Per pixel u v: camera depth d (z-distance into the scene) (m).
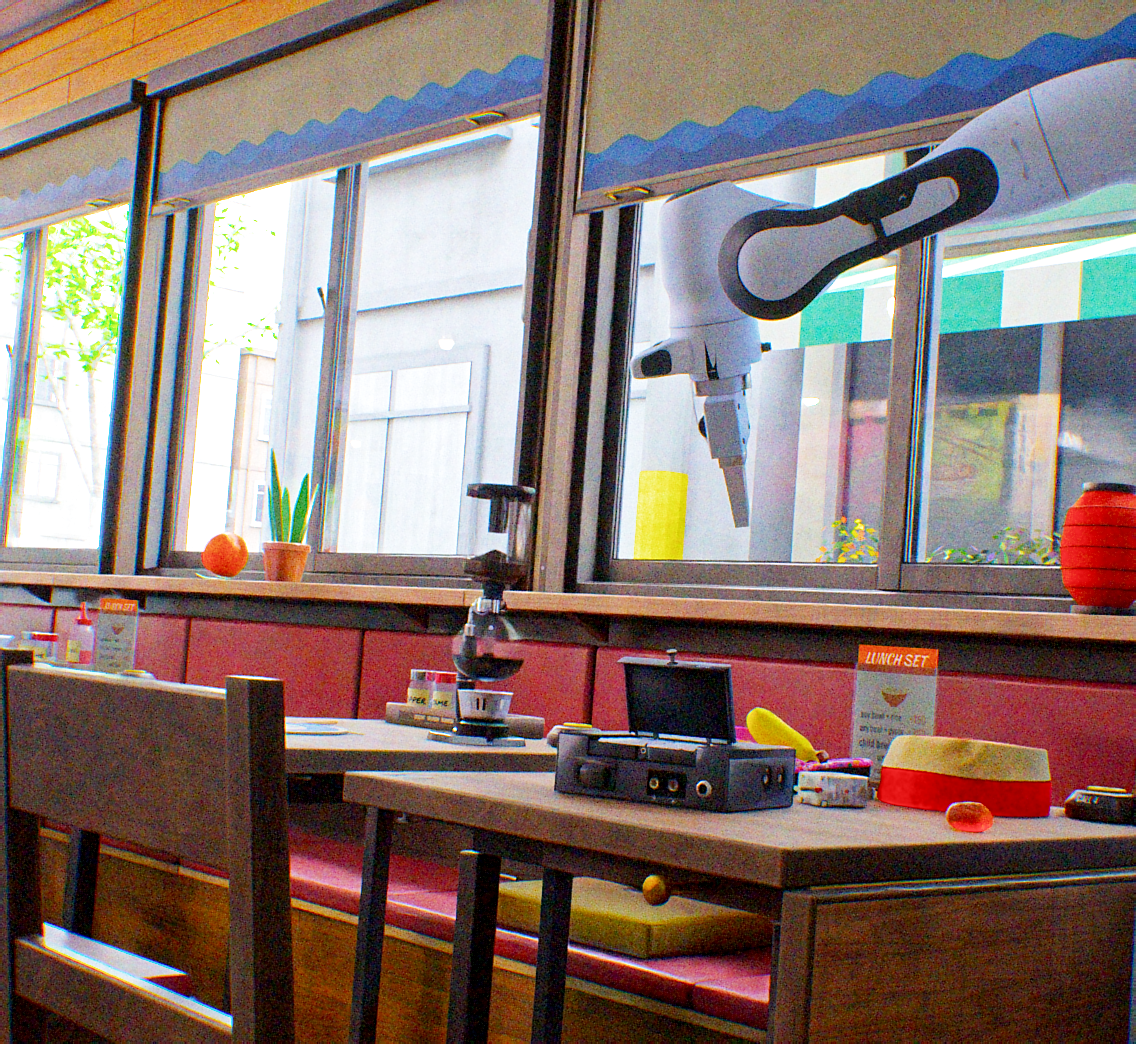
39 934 1.329
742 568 2.897
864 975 1.262
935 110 2.578
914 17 2.625
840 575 2.743
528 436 3.201
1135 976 1.403
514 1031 2.418
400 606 3.251
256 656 3.732
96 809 1.199
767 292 1.568
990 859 1.421
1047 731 2.300
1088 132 1.526
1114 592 2.157
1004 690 2.354
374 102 3.667
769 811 1.549
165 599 4.113
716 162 2.904
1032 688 2.323
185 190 4.230
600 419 3.164
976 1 2.543
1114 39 2.366
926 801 1.701
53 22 4.895
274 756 1.042
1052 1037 1.433
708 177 2.902
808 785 1.667
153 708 1.130
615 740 1.573
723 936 2.393
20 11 4.897
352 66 3.743
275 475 3.553
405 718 2.557
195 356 4.428
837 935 1.240
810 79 2.767
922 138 2.580
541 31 3.279
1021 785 1.699
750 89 2.863
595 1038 2.300
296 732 2.146
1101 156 1.534
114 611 3.312
